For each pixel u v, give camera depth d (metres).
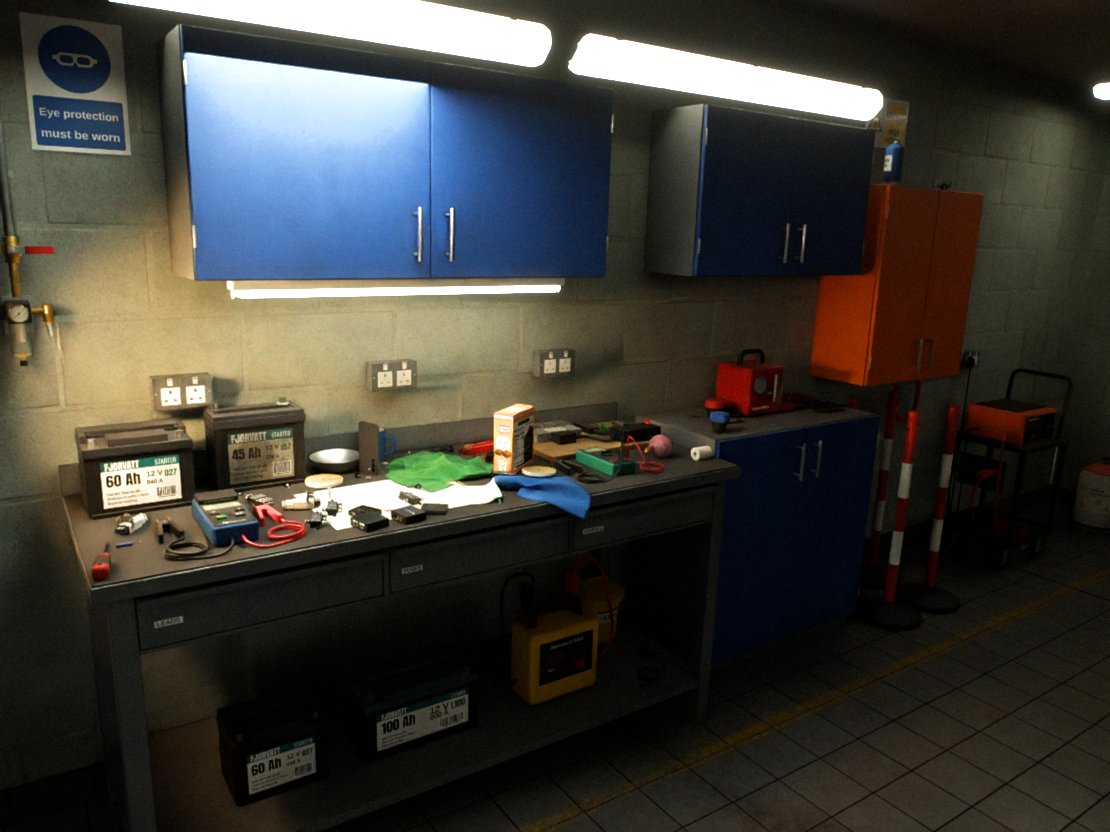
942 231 3.575
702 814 2.368
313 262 2.080
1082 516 4.780
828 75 3.412
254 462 2.219
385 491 2.251
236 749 2.062
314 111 2.006
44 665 2.195
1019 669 3.228
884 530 4.344
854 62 3.481
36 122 1.939
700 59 2.769
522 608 2.618
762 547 3.085
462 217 2.286
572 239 2.505
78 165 2.008
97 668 2.215
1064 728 2.843
